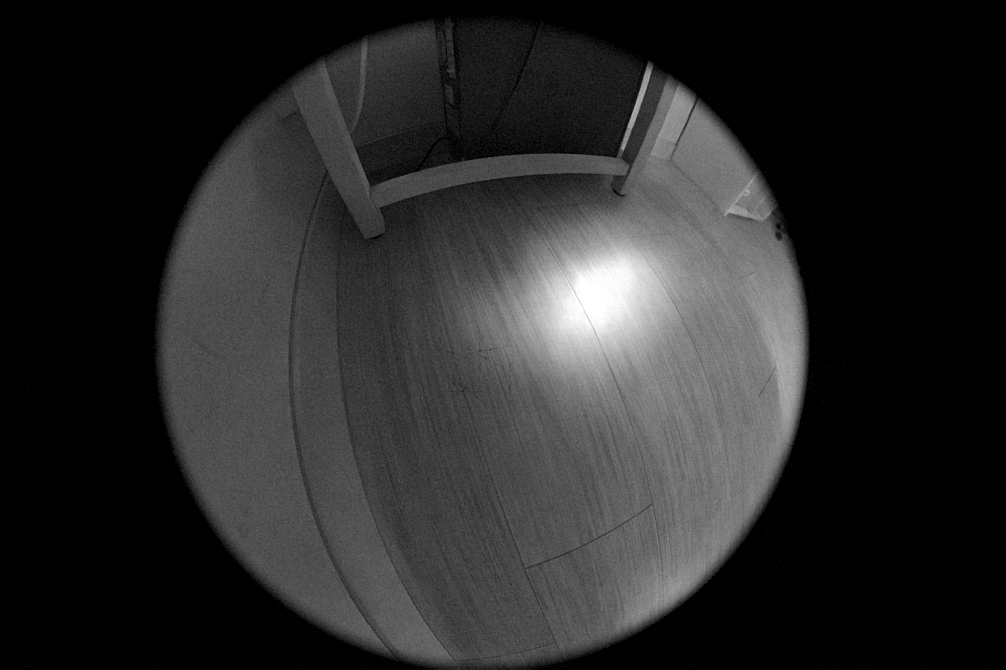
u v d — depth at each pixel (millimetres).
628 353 279
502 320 298
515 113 272
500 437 249
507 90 225
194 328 73
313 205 279
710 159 367
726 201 400
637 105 351
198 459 52
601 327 293
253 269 146
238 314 123
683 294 314
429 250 342
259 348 146
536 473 233
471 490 228
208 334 87
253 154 114
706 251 360
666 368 269
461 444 247
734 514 163
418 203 389
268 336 161
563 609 156
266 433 127
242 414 107
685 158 472
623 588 157
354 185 246
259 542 65
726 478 195
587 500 217
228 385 100
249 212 132
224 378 97
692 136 375
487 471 235
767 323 294
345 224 380
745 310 305
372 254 345
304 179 245
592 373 271
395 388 269
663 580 148
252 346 137
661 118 197
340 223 373
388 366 279
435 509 219
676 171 520
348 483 200
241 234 124
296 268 227
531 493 225
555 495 222
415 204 388
